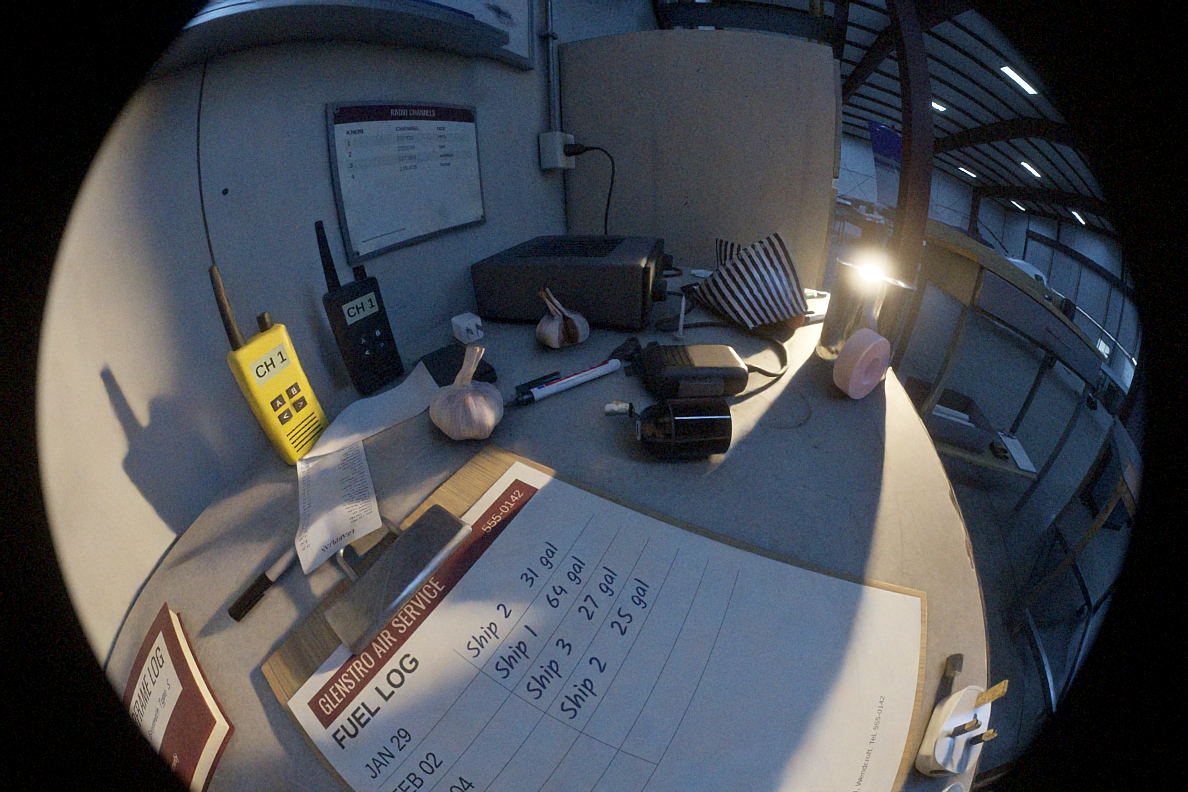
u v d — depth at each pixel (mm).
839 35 622
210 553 134
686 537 172
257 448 253
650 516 187
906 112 490
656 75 484
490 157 480
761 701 96
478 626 133
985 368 1843
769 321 381
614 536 175
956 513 151
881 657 94
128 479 88
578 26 514
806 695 92
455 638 127
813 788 53
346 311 254
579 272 363
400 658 114
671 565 159
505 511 190
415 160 346
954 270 626
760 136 490
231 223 166
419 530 168
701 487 206
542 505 194
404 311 428
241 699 63
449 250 474
